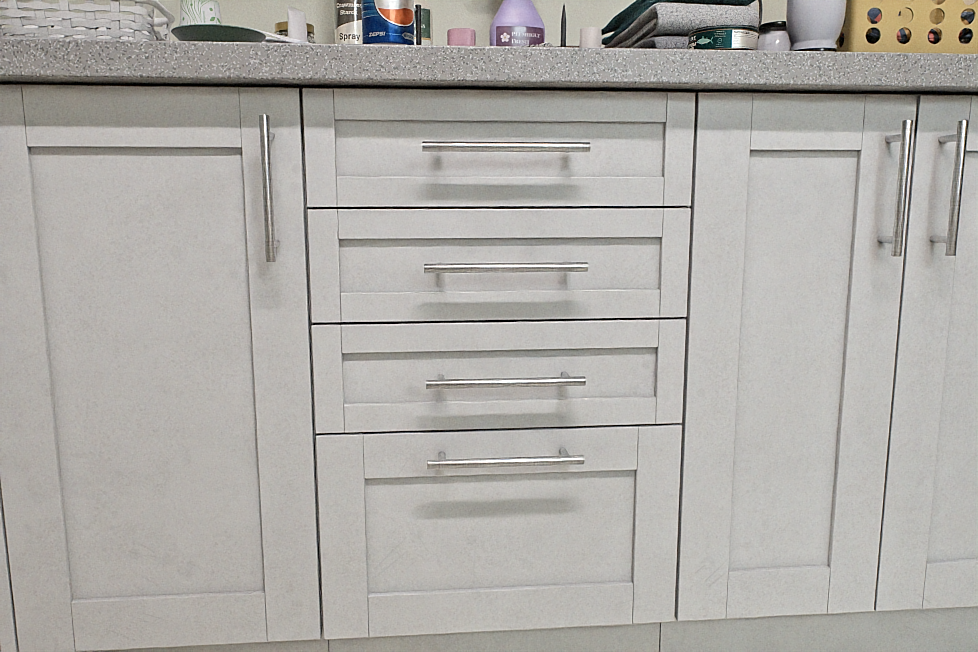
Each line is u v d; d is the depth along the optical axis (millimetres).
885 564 1118
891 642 1214
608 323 1023
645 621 1098
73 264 958
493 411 1028
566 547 1077
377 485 1039
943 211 1040
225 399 1002
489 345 1014
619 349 1038
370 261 990
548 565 1079
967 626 1222
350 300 988
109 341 977
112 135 930
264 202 917
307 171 957
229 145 944
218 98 935
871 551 1112
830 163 1023
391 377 1017
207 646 1114
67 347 973
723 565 1095
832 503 1103
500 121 976
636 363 1044
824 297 1053
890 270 1046
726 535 1088
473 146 927
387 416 1017
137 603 1027
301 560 1038
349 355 1007
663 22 1063
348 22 1350
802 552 1112
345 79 907
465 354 1021
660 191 1001
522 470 1045
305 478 1020
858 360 1063
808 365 1066
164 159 948
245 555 1038
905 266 1048
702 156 998
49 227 948
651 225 1007
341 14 1351
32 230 940
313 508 1027
